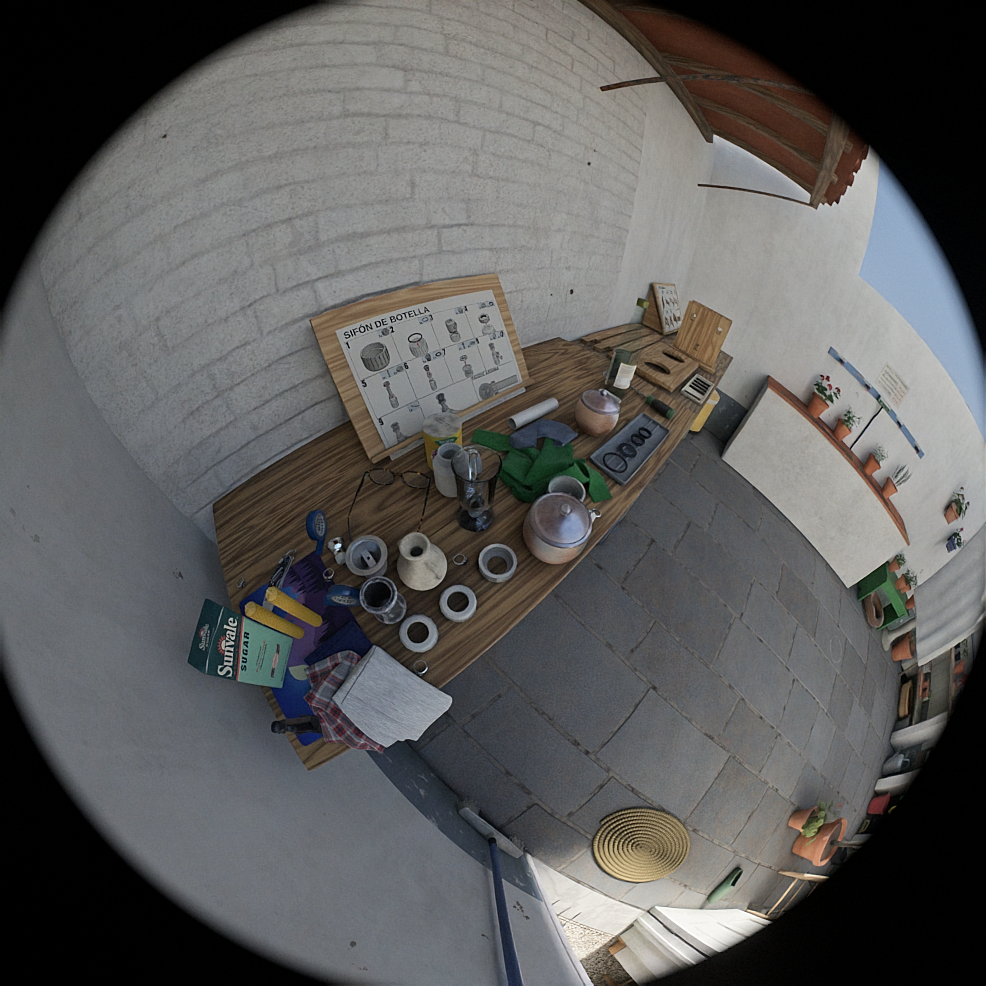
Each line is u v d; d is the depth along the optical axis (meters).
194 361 0.334
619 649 1.131
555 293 0.901
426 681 0.361
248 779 0.178
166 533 0.357
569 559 0.441
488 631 0.413
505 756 0.852
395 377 0.584
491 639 0.405
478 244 0.596
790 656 0.949
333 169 0.266
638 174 0.633
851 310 0.604
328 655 0.357
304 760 0.255
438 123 0.274
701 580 1.331
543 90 0.248
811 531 1.417
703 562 1.397
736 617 1.174
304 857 0.117
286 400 0.545
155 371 0.273
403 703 0.322
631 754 0.816
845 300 0.609
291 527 0.503
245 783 0.167
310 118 0.146
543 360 0.937
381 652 0.356
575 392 0.818
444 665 0.378
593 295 1.052
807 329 1.017
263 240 0.291
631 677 1.045
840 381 0.951
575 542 0.414
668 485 1.756
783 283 0.985
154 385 0.285
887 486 0.727
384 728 0.296
